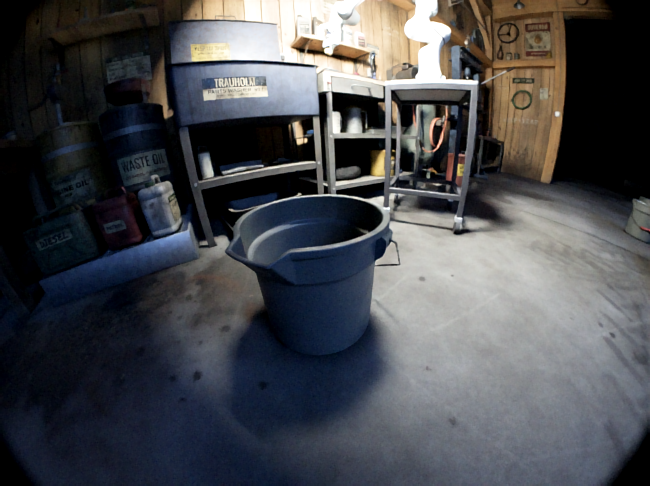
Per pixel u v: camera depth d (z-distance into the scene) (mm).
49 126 642
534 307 473
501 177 2727
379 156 1509
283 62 808
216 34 937
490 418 263
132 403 309
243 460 251
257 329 531
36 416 184
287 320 404
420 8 642
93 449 194
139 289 695
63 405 244
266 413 332
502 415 260
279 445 278
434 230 1017
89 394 295
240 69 734
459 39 1927
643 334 225
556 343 349
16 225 557
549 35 1509
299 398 361
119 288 700
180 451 247
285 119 1077
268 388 381
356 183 1406
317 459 257
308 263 307
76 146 593
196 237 1024
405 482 208
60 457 143
